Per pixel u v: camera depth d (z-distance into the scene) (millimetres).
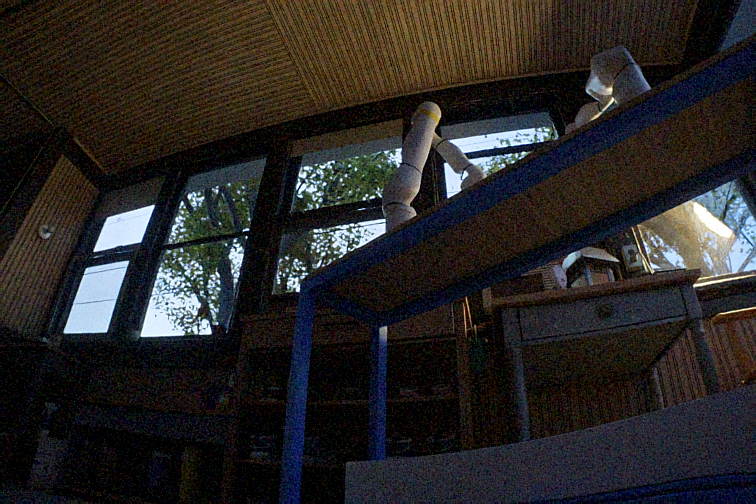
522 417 1074
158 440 1648
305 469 1377
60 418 2108
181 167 3115
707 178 748
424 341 1410
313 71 2690
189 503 1406
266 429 1691
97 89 2666
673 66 2397
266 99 2877
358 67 2668
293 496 859
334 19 2366
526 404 1098
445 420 1642
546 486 551
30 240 2572
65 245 2908
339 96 2872
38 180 2675
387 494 746
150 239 2744
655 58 2420
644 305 1137
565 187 832
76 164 3070
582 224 935
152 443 1843
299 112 2984
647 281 1140
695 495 368
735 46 528
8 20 2151
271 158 2836
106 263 2738
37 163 2684
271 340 1542
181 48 2467
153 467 1490
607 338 1164
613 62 854
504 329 1223
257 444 1357
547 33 2379
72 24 2204
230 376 1951
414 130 1426
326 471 1411
